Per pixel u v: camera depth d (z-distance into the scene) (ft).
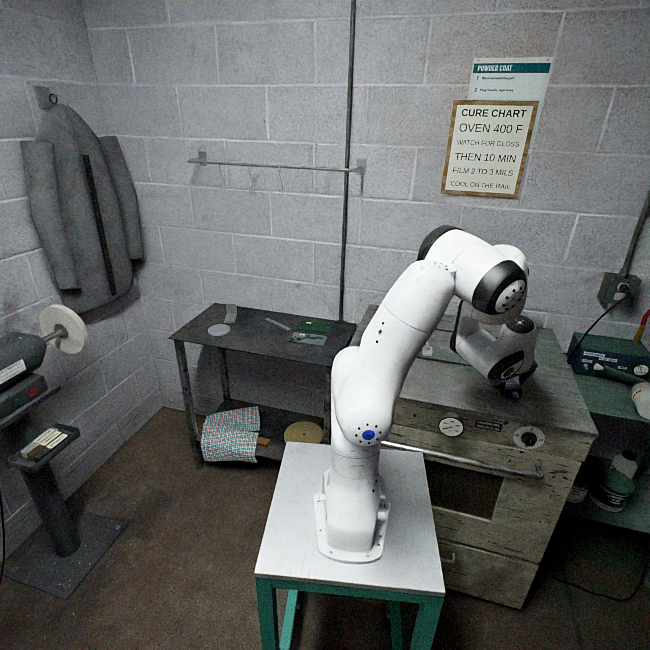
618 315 5.300
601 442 6.138
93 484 6.769
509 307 2.352
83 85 5.717
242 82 5.367
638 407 4.459
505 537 4.561
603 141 4.560
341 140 5.332
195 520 6.209
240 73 5.325
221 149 5.839
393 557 2.875
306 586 2.787
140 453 7.403
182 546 5.833
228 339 5.872
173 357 7.899
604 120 4.483
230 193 6.092
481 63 4.555
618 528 6.229
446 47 4.591
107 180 5.885
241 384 7.701
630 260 4.912
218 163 5.473
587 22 4.172
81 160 5.398
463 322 3.394
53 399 5.995
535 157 4.806
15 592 5.234
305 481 3.456
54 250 5.182
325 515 3.090
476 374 4.517
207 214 6.353
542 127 4.661
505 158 4.870
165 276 7.105
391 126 5.094
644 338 5.333
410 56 4.723
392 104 4.987
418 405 4.127
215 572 5.512
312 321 6.437
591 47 4.247
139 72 5.692
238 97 5.461
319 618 5.033
